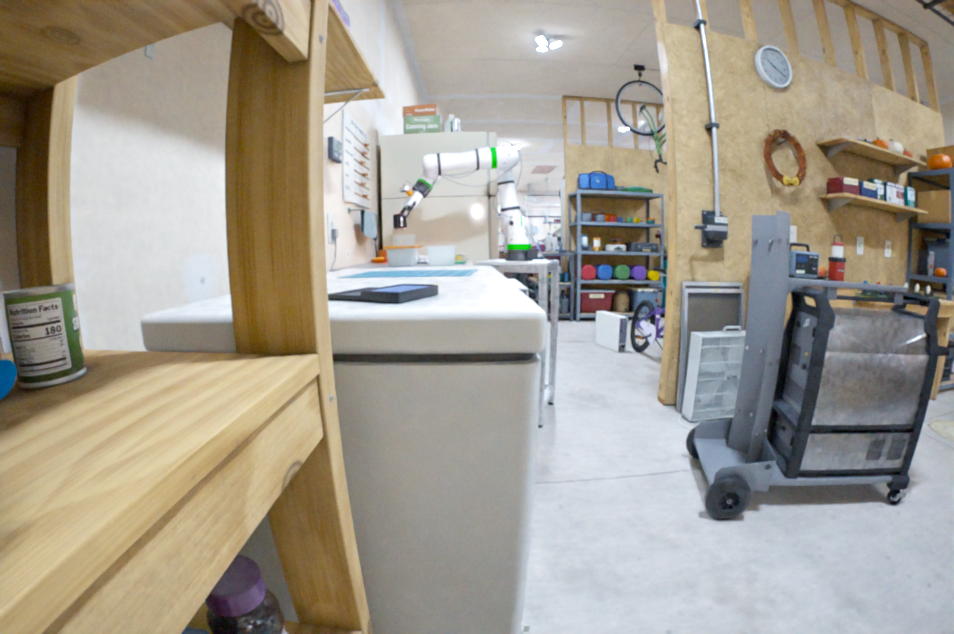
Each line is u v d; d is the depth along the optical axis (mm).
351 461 538
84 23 229
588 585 1050
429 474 537
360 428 528
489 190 2571
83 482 129
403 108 2555
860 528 974
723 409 2179
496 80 4744
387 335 504
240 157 328
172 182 701
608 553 1182
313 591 412
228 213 337
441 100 5494
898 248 2094
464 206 2583
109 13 231
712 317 2217
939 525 798
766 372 1236
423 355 520
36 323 228
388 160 2543
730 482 1215
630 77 4343
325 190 1655
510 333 499
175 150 698
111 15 235
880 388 1035
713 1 2433
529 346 502
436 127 2552
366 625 438
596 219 5075
